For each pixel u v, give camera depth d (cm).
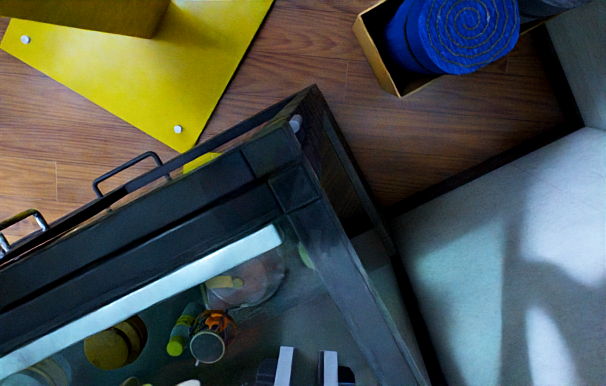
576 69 100.1
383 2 84.4
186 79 114.5
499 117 115.4
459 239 88.0
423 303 74.3
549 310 59.0
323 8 111.1
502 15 63.3
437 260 84.8
